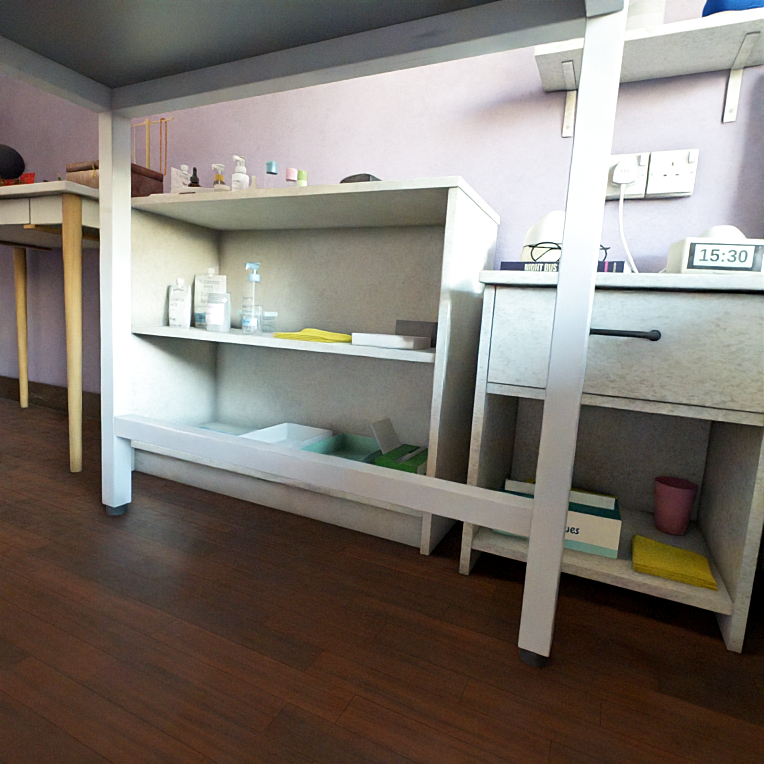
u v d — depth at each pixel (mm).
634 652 711
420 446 1305
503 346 834
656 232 1061
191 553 914
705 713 604
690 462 1049
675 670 679
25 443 1532
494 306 844
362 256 1328
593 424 1125
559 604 824
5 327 2142
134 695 574
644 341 742
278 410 1497
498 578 896
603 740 554
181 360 1457
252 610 752
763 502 696
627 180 1025
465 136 1218
